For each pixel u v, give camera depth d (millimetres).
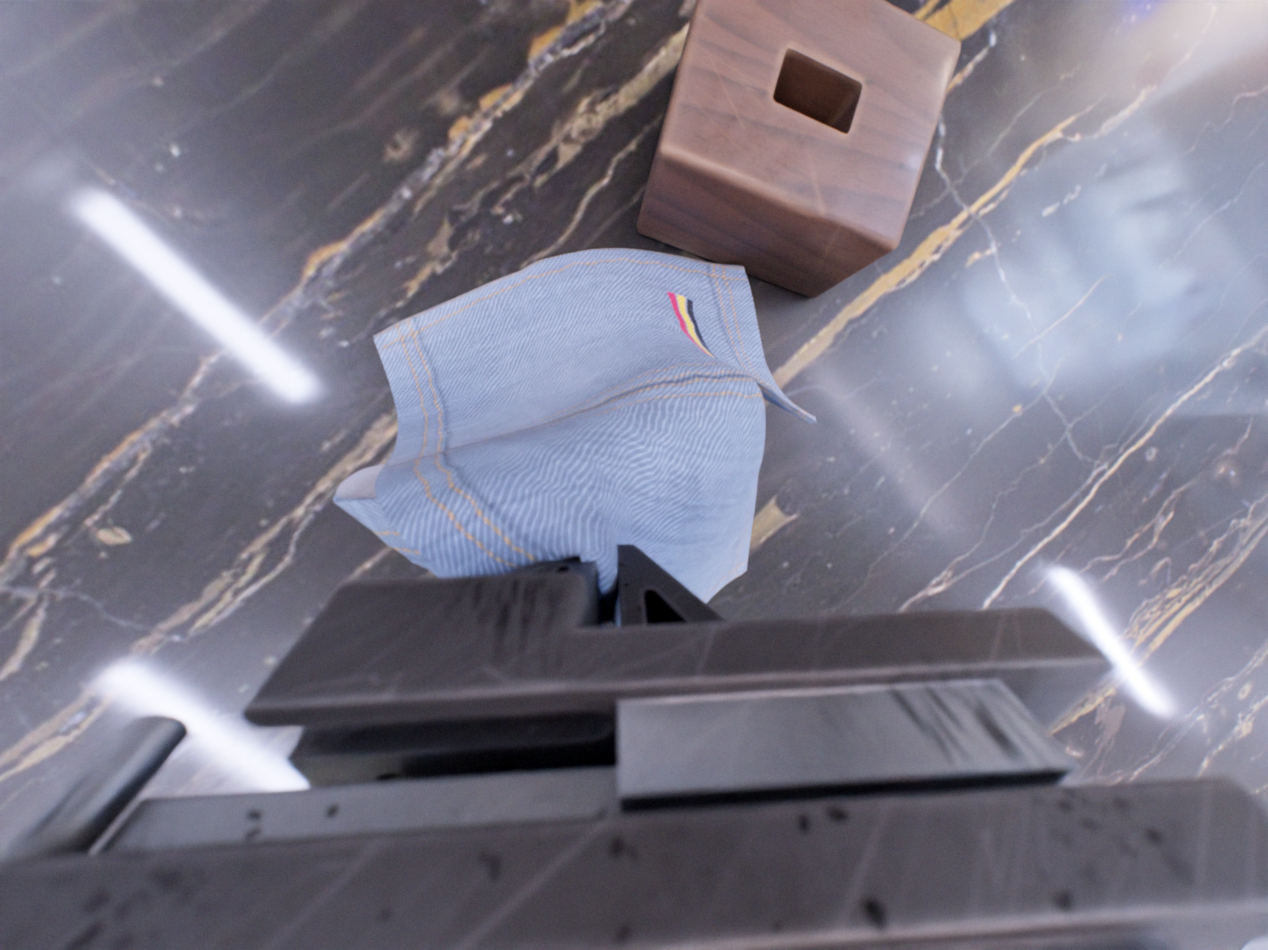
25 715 160
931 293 194
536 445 97
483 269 165
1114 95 195
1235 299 219
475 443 118
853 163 131
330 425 163
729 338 179
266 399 159
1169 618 239
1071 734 239
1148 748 249
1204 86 201
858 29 126
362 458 166
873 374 194
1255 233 216
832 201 131
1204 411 225
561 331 163
